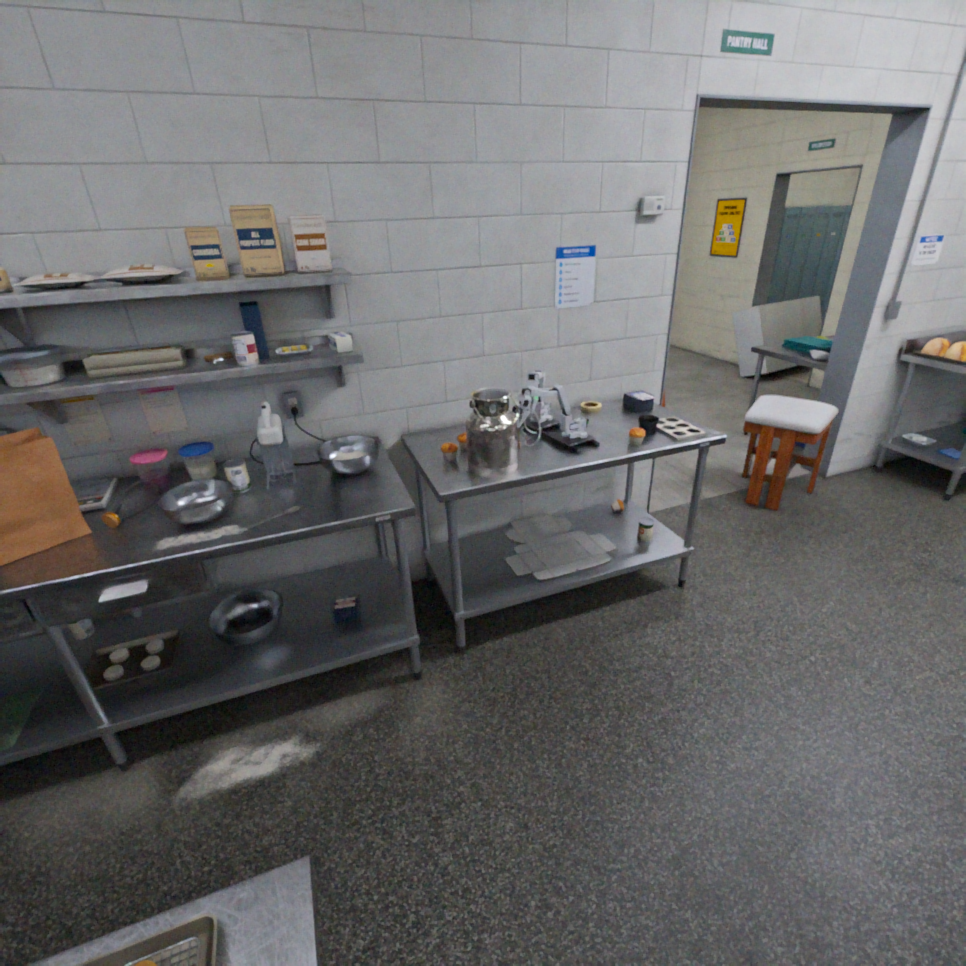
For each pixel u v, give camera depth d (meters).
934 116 2.942
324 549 2.690
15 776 1.984
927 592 2.747
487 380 2.628
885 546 3.126
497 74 2.097
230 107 1.847
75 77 1.681
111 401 2.084
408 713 2.180
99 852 1.732
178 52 1.742
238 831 1.778
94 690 2.023
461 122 2.121
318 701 2.249
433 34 1.969
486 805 1.829
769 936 1.476
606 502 3.253
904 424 4.023
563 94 2.214
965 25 2.773
